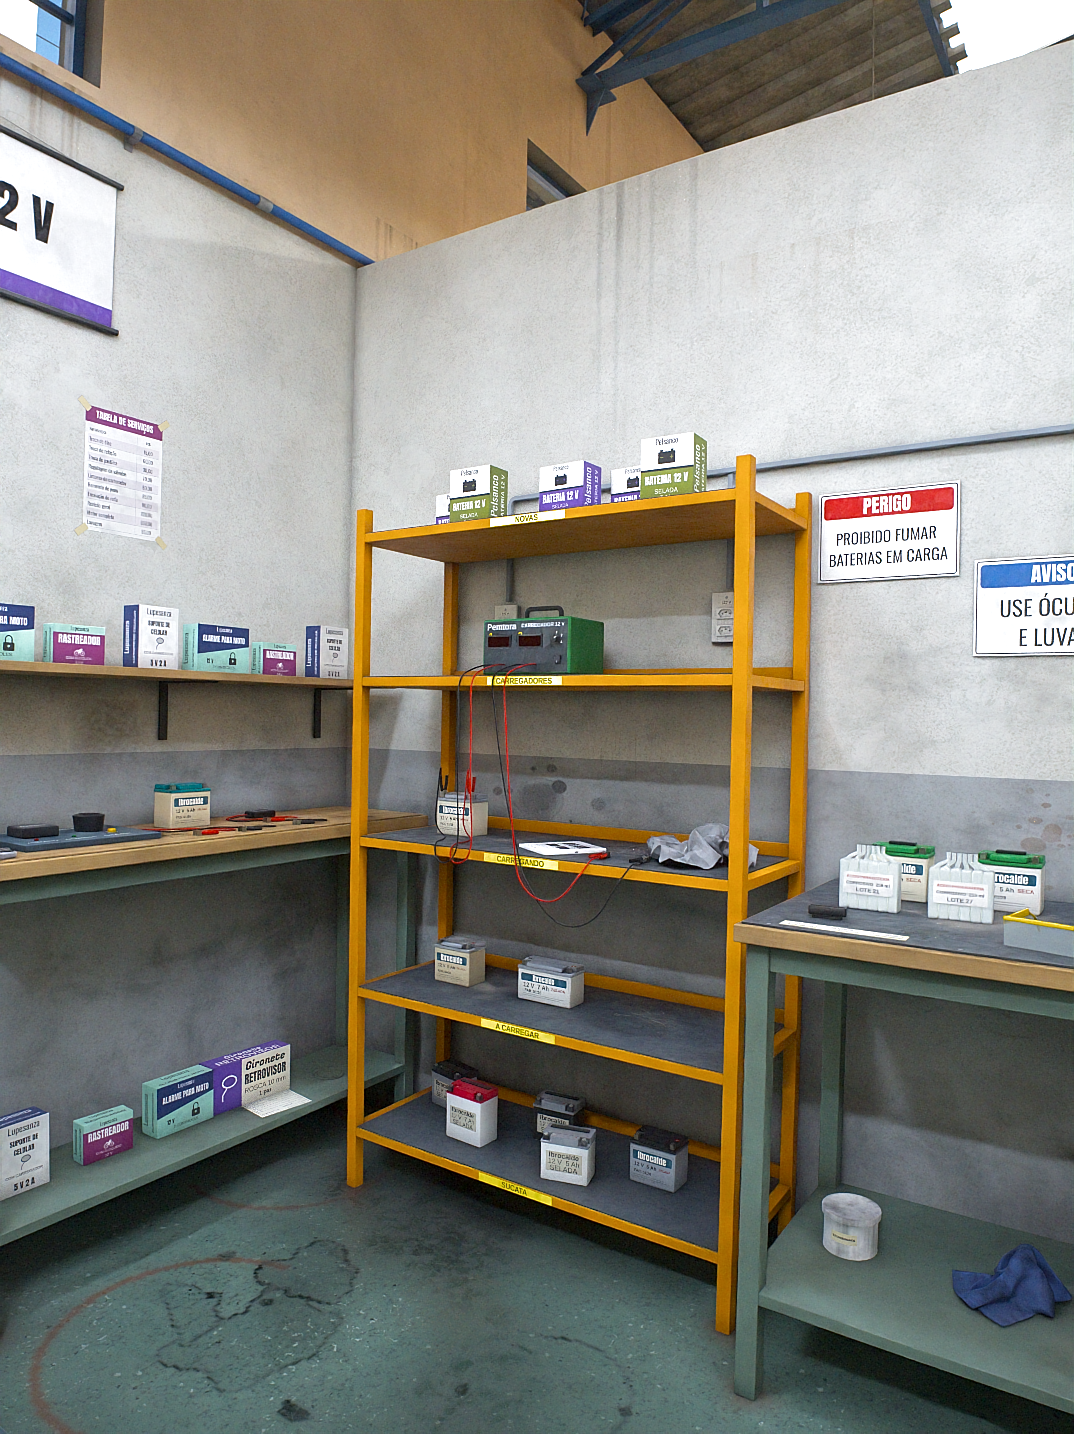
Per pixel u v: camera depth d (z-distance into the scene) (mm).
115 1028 2322
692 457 1955
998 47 4645
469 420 2704
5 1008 2095
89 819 2080
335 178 2871
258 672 2509
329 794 2911
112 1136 2108
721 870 1948
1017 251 1915
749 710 1836
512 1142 2323
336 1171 2480
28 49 2076
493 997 2320
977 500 1960
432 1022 2770
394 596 2859
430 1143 2308
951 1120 1980
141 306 2340
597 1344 1801
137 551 2351
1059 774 1874
